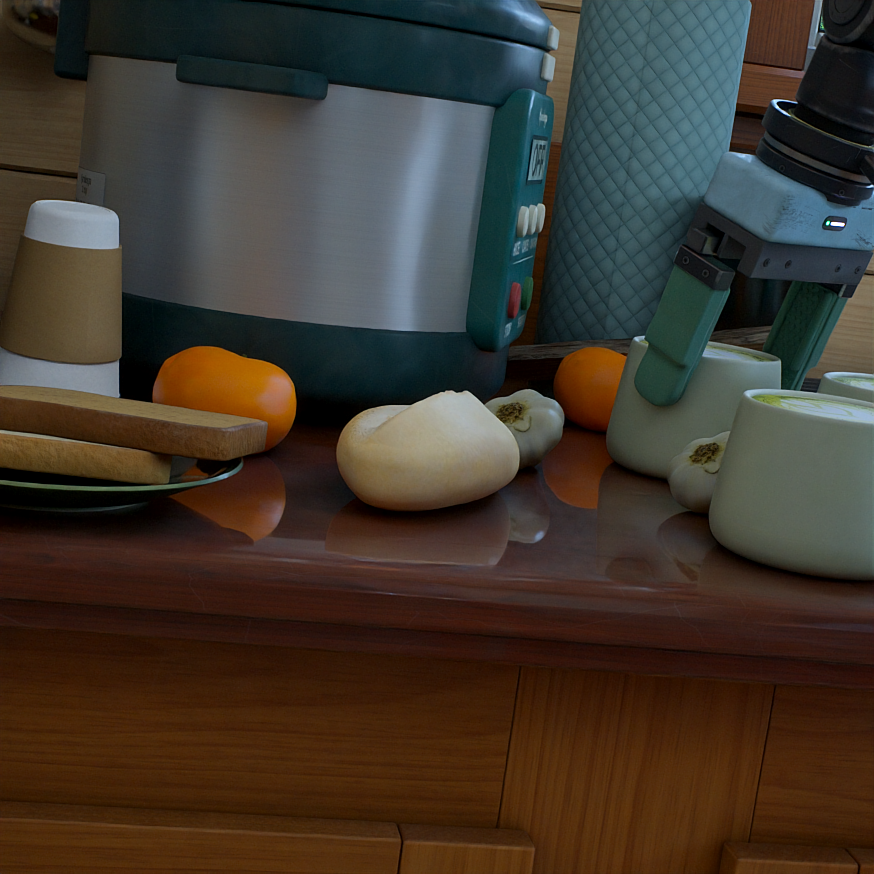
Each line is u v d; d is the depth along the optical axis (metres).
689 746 0.749
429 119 0.911
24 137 1.214
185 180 0.908
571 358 1.049
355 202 0.903
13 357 0.844
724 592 0.696
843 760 0.763
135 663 0.701
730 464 0.761
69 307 0.836
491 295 0.955
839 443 0.727
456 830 0.730
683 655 0.692
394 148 0.905
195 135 0.903
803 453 0.731
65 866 0.692
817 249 0.882
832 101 0.851
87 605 0.646
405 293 0.926
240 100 0.892
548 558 0.714
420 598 0.663
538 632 0.674
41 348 0.837
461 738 0.731
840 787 0.765
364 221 0.907
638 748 0.745
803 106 0.867
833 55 0.848
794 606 0.695
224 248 0.905
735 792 0.757
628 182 1.103
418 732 0.727
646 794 0.750
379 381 0.926
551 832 0.746
